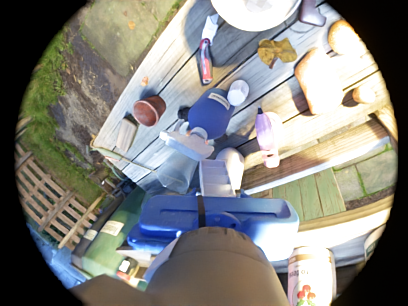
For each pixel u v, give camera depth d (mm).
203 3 349
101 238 1066
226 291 74
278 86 417
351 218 174
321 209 972
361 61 316
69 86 1686
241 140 547
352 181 1381
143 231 185
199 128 329
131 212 1210
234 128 527
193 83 477
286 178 474
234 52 398
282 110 450
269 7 236
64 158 2717
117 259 959
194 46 415
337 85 342
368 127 372
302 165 457
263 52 345
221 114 369
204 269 90
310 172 437
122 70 1391
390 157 1125
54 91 1806
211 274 86
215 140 531
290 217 179
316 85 347
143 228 184
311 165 434
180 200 233
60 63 1524
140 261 601
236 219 183
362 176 1319
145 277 117
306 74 344
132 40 1206
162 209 213
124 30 1171
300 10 299
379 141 327
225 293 73
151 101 483
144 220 190
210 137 359
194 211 211
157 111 486
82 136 2172
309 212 1032
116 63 1364
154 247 168
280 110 451
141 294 60
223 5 255
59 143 2451
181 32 402
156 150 697
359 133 383
